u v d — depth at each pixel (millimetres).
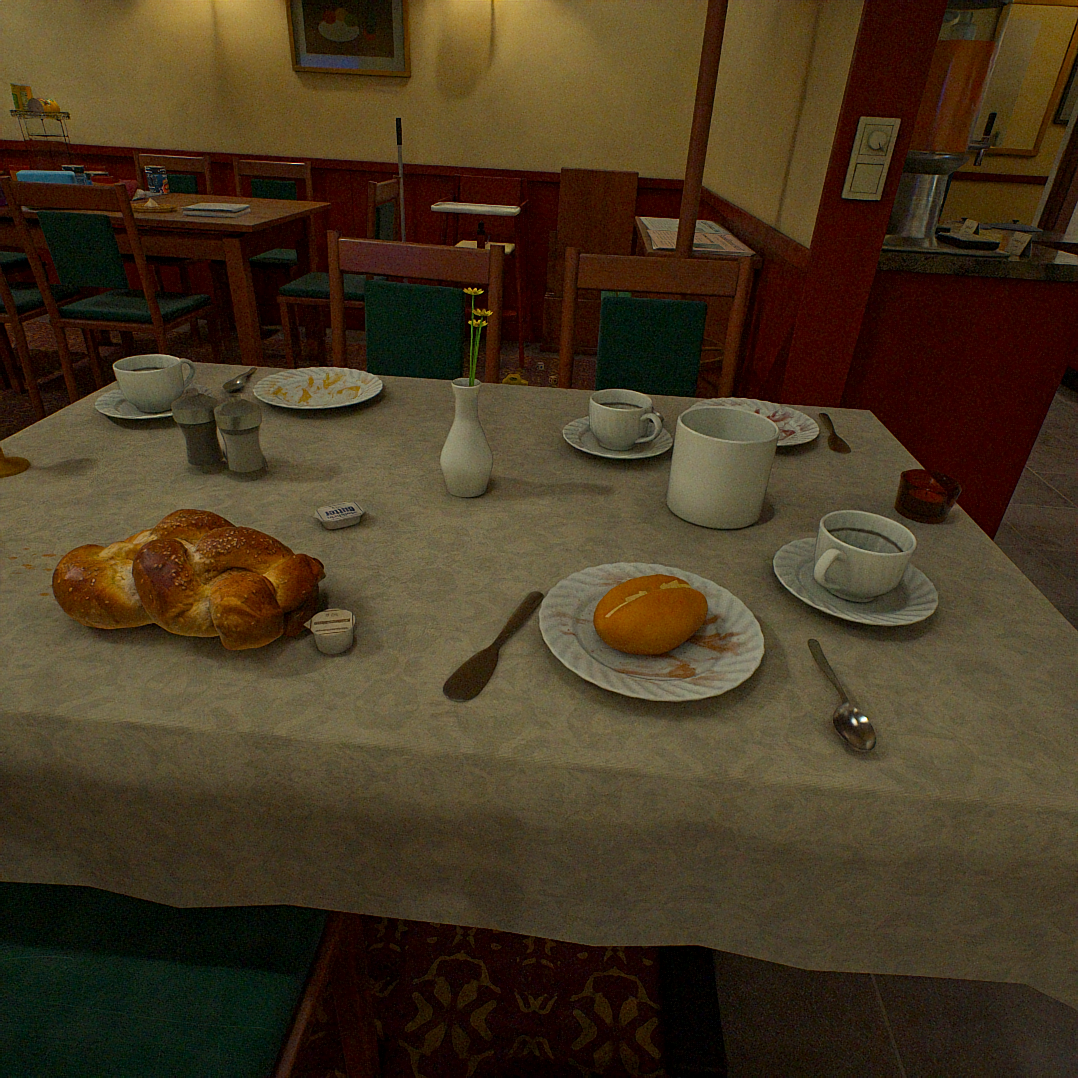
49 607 614
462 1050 1003
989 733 537
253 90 3720
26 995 602
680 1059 980
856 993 1096
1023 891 521
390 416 1041
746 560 738
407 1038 1012
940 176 1730
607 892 552
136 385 953
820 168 1631
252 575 564
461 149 3783
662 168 3757
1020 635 647
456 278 1578
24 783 547
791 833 509
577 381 3644
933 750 519
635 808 509
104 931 651
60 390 3173
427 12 3499
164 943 645
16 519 738
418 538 744
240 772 523
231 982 619
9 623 593
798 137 1834
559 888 554
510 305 4165
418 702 536
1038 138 4910
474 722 521
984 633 647
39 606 614
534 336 4232
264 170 3738
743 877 538
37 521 736
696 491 777
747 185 2412
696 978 1074
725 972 1114
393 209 3116
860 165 1493
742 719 537
